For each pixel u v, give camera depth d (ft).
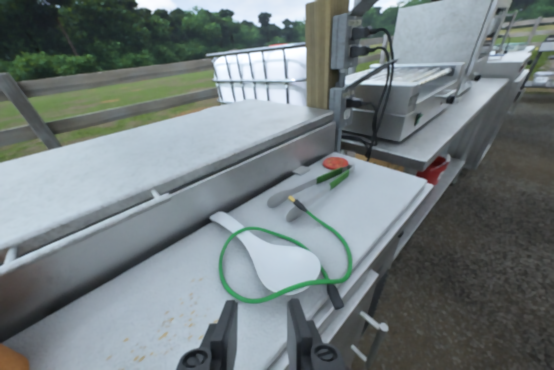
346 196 1.439
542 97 11.963
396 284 3.816
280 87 5.641
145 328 0.848
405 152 2.156
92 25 139.168
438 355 2.928
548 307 3.284
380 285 2.113
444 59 3.513
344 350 1.289
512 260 3.986
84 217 0.931
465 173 6.494
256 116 1.968
